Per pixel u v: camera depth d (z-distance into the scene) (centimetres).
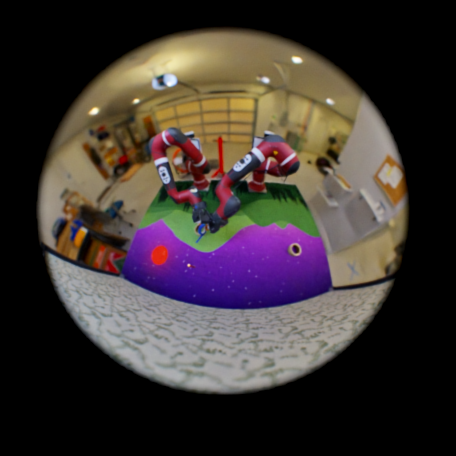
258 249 70.9
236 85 222.9
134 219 176.1
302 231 76.5
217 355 10.0
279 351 8.7
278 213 89.8
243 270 62.4
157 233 81.4
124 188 256.0
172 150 419.6
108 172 279.3
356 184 68.2
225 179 52.6
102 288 21.4
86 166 169.4
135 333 9.7
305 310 28.6
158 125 350.7
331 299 27.5
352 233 74.9
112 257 89.0
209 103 289.4
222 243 75.3
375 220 40.2
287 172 45.8
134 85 79.7
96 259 68.3
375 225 39.6
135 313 19.3
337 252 112.3
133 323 13.4
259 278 58.2
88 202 191.0
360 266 79.4
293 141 358.6
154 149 45.9
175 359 6.4
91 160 181.2
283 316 29.5
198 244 75.3
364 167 50.1
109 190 266.1
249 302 49.0
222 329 23.8
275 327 21.7
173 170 285.2
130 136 328.2
